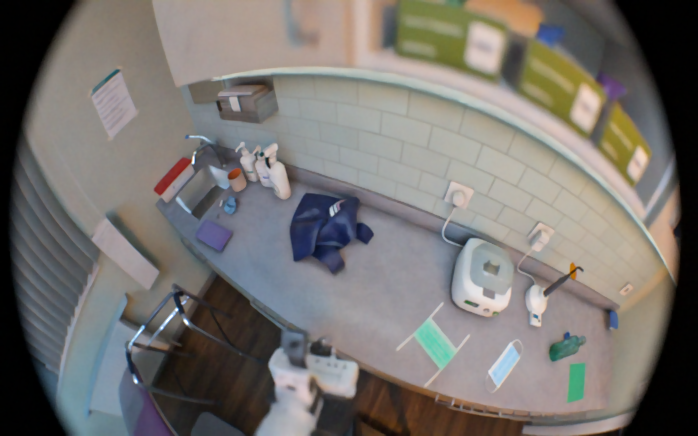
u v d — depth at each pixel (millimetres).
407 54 182
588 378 269
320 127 682
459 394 426
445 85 176
